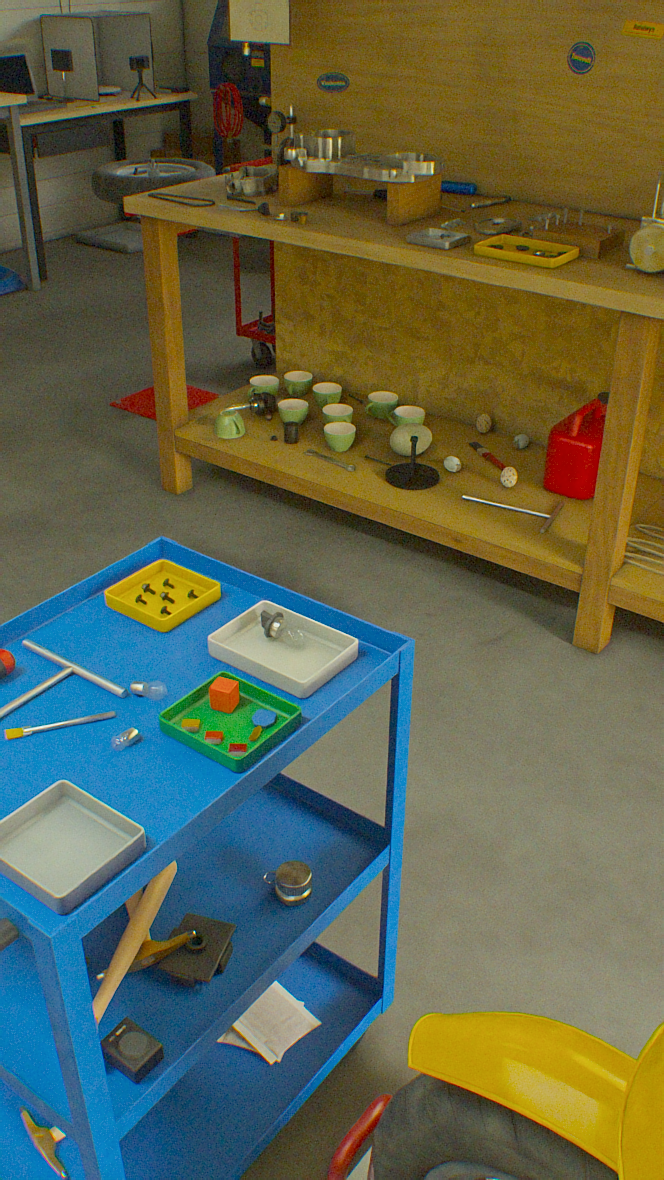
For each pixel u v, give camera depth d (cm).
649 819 215.0
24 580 292.3
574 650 265.6
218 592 139.7
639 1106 80.7
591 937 189.5
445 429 326.8
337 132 282.7
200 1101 147.7
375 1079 165.5
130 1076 115.2
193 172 350.9
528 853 207.0
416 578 294.5
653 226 222.6
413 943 188.3
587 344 295.6
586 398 302.8
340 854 145.2
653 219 225.3
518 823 214.0
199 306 504.8
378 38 294.6
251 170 301.9
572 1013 175.9
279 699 119.4
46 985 94.8
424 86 292.4
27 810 104.2
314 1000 162.3
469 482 295.7
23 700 120.9
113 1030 118.2
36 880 95.6
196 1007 124.2
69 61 535.6
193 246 601.1
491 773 226.7
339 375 354.0
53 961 91.5
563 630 273.1
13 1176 138.0
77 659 129.0
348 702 119.9
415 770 227.4
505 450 314.0
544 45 267.8
